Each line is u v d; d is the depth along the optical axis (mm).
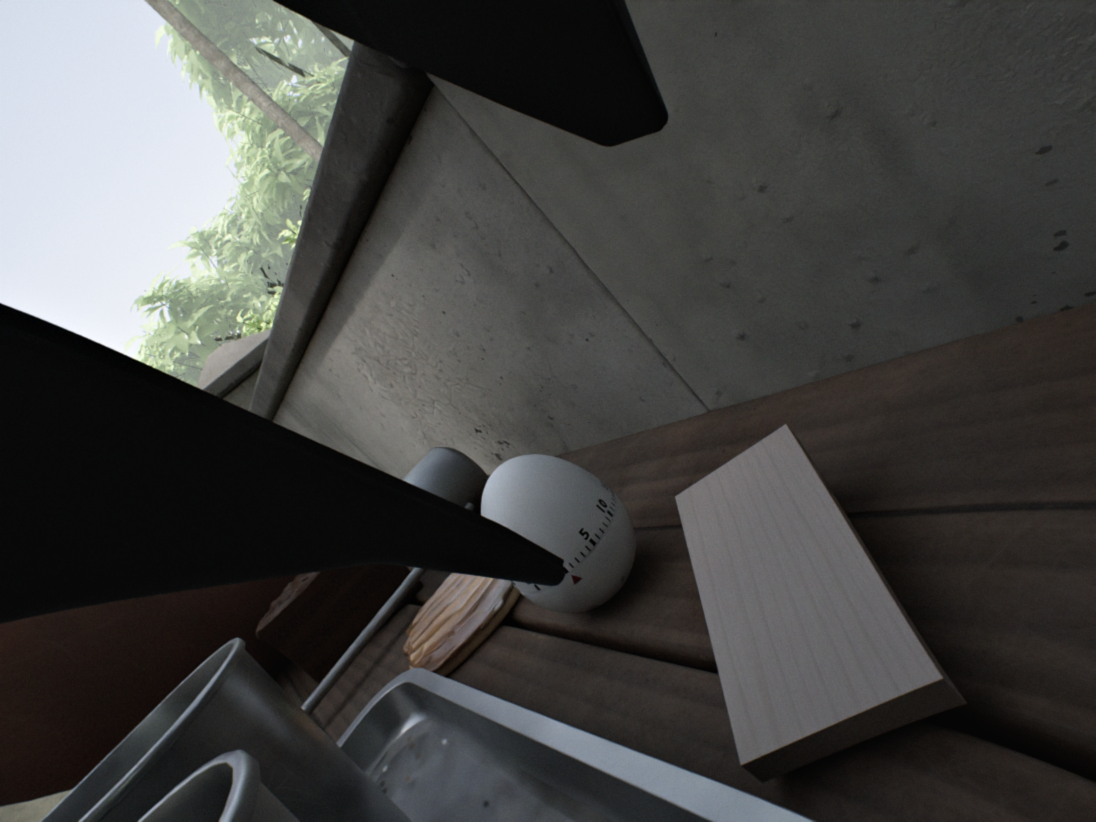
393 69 395
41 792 493
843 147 280
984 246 275
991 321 295
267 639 430
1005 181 255
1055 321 191
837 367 368
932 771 120
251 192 14033
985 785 114
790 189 309
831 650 137
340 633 442
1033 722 118
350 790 189
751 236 341
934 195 272
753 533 180
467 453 830
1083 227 255
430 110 422
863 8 243
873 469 197
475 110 395
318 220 583
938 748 122
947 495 167
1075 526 138
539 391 600
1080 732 114
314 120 13243
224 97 14408
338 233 580
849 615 140
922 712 123
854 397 237
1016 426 169
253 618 519
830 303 341
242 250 14792
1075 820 107
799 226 320
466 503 459
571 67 96
